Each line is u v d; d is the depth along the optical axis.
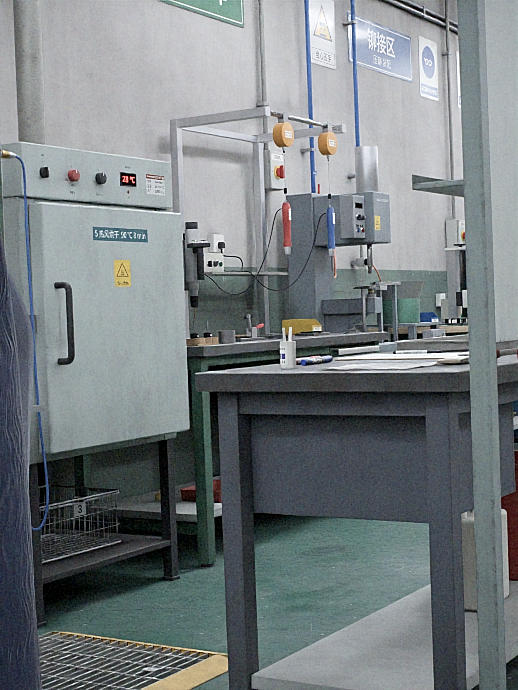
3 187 3.894
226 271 5.945
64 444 3.934
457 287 7.849
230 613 2.658
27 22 4.550
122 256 4.204
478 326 2.281
